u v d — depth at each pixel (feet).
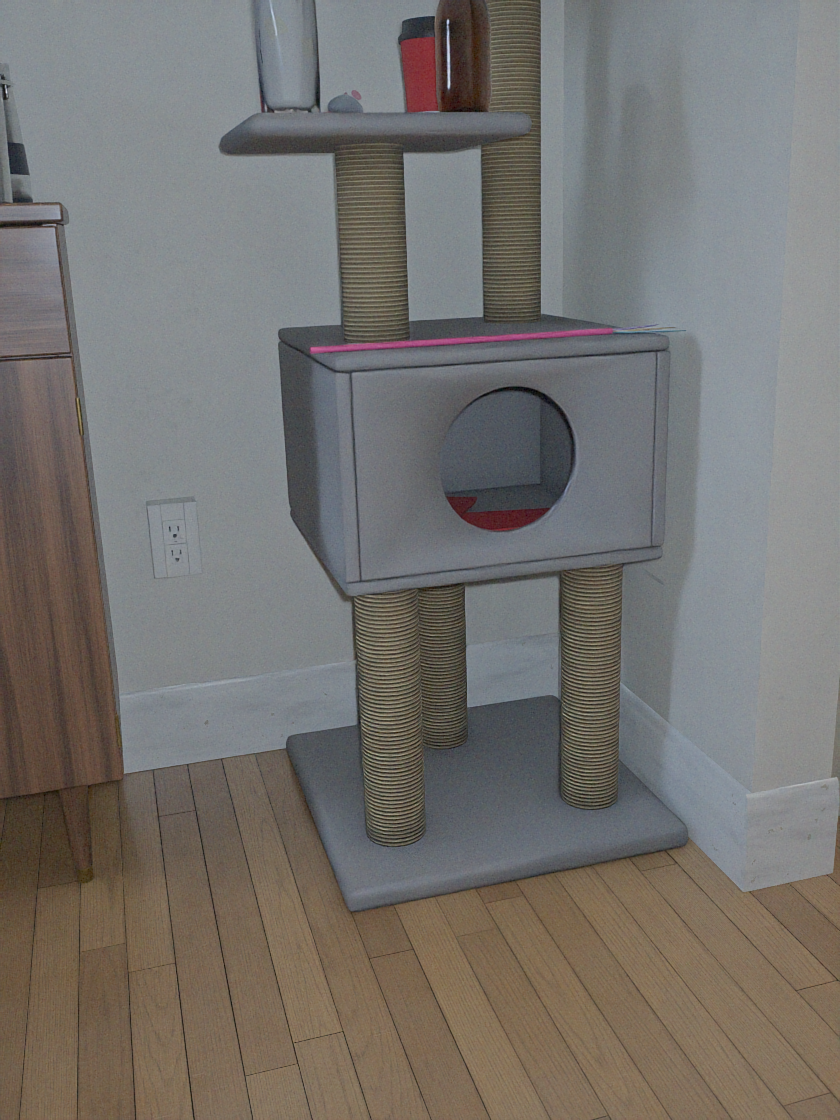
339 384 4.241
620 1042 3.956
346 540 4.420
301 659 6.163
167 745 6.039
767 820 4.725
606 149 5.339
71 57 5.041
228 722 6.106
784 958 4.368
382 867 4.862
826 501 4.406
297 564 6.007
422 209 5.687
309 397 4.797
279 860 5.148
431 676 5.822
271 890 4.917
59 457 4.267
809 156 3.982
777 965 4.328
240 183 5.397
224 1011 4.166
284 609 6.055
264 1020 4.112
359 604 4.739
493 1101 3.702
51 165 5.136
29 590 4.370
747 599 4.562
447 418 4.405
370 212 4.452
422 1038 3.997
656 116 4.844
